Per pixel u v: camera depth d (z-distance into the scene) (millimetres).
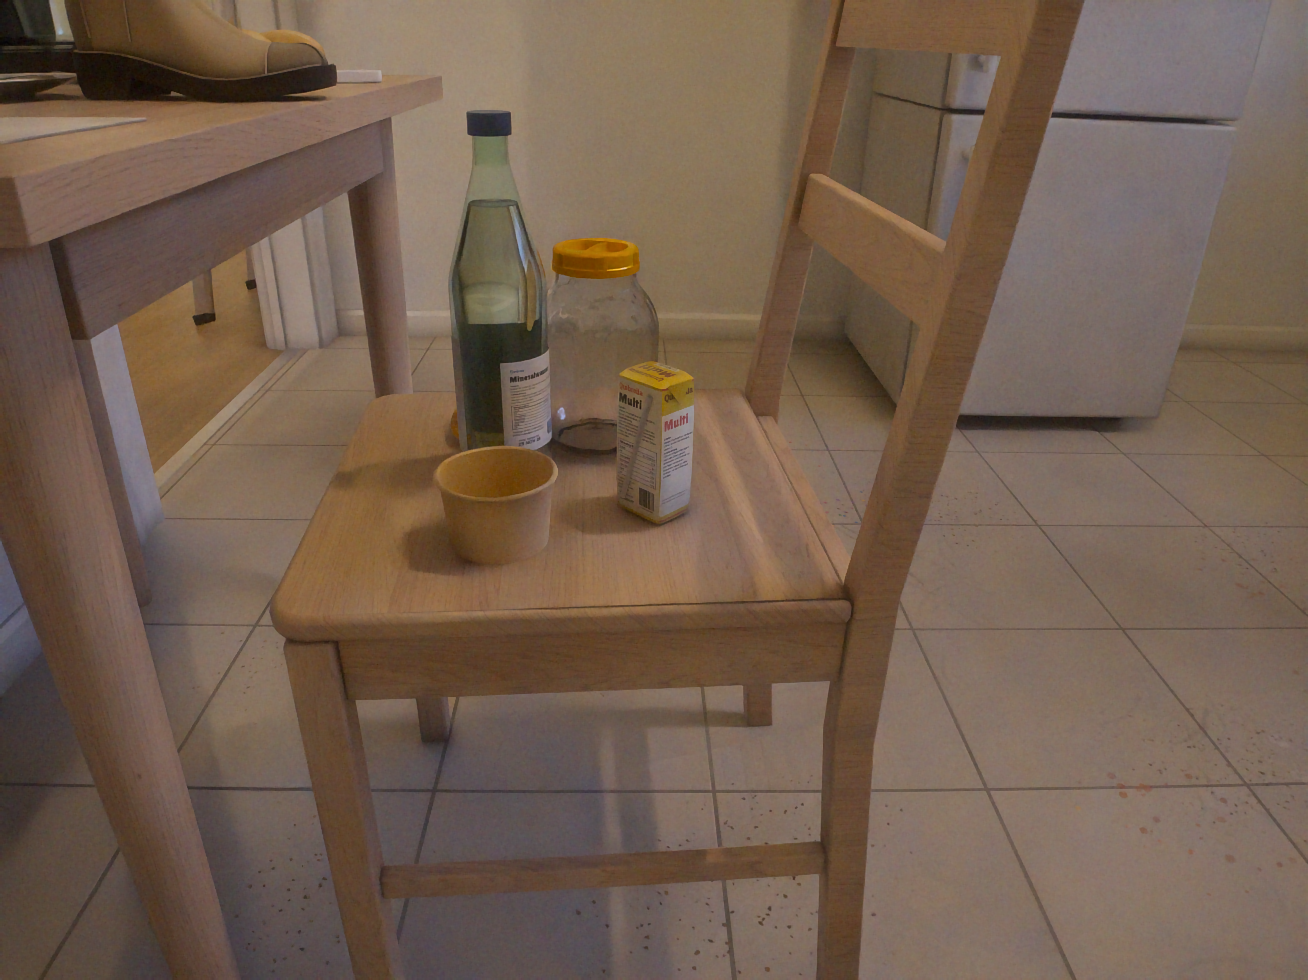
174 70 689
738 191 2472
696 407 936
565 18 2269
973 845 1006
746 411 929
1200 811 1052
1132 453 1983
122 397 1493
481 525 637
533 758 1117
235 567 1493
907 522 598
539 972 859
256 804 1038
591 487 768
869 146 2346
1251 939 897
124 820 572
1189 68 1719
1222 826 1031
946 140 1780
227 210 656
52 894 917
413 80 1009
